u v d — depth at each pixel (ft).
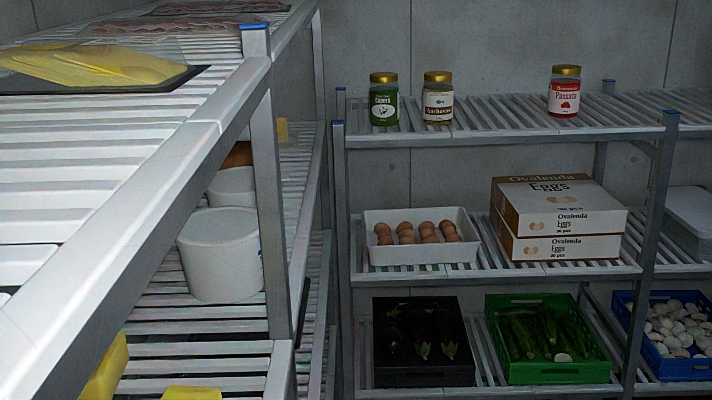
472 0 6.040
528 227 5.508
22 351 0.590
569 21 6.112
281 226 2.545
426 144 5.047
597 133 5.010
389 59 6.253
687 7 6.060
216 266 2.927
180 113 1.532
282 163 5.060
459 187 6.765
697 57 6.240
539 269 5.521
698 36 6.163
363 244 6.108
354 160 6.652
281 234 2.556
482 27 6.135
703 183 6.743
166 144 1.233
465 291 7.249
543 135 5.017
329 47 6.209
